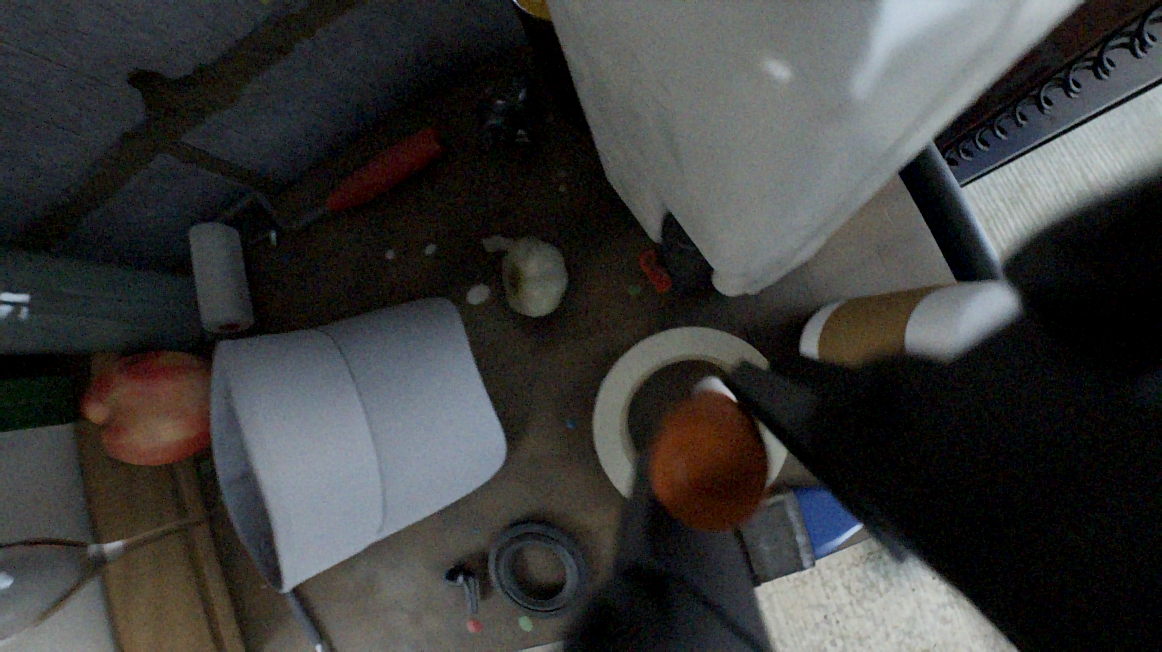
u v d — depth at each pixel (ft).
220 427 0.719
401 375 0.592
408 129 0.824
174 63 0.529
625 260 0.708
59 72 0.461
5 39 0.402
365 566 0.750
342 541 0.536
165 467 0.827
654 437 0.672
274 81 0.641
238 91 0.624
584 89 0.404
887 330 0.376
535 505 0.697
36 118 0.495
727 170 0.218
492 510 0.711
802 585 3.157
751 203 0.233
